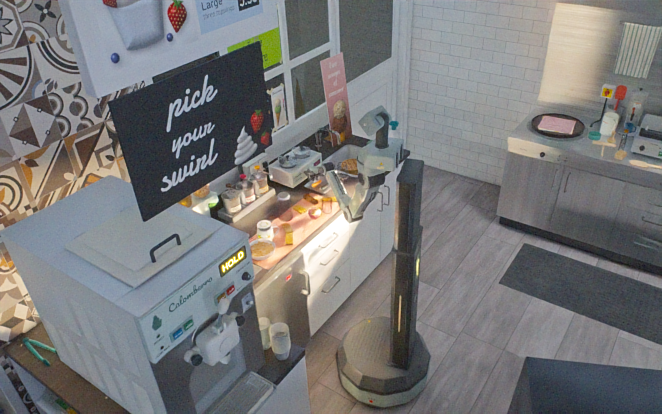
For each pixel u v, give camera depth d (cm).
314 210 330.4
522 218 456.3
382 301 404.7
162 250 186.3
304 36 580.0
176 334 178.6
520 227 470.8
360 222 374.3
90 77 139.7
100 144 269.1
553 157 414.3
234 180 364.8
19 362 250.2
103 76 142.2
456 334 376.5
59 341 227.4
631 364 351.3
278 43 362.3
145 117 159.5
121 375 201.3
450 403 331.5
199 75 171.6
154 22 150.0
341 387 343.1
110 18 138.9
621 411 223.4
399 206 259.9
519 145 425.3
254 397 218.7
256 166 348.1
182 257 186.2
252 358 228.2
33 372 245.2
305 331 348.7
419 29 499.9
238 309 208.9
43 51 232.4
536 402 228.4
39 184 249.1
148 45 150.6
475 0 458.0
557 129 423.7
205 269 182.7
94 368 217.2
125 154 157.6
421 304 401.1
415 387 324.1
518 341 370.0
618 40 410.2
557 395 230.2
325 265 342.1
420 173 260.3
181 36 158.9
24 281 214.0
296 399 261.0
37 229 202.2
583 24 418.7
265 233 313.1
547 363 241.3
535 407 226.9
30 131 238.2
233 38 176.1
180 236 192.6
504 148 509.4
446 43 491.4
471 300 403.3
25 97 232.0
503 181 451.5
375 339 340.7
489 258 442.3
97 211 210.9
